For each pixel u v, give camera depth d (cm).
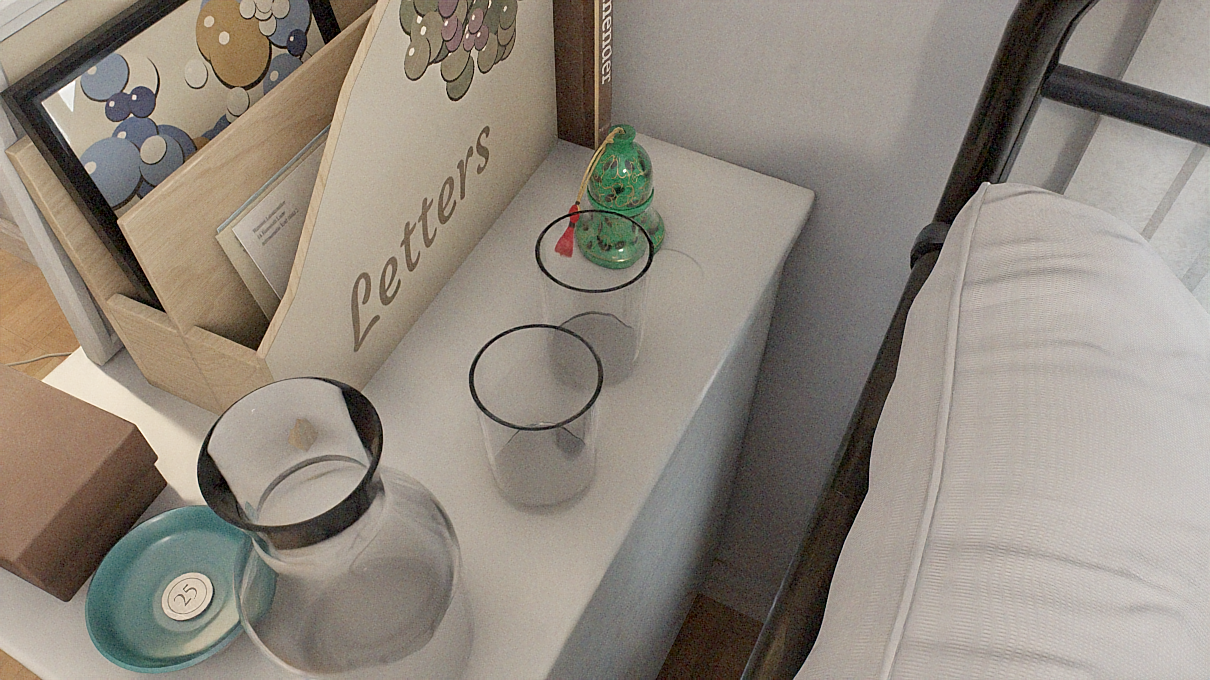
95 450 41.4
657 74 64.4
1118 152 49.9
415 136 46.8
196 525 43.2
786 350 78.5
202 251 42.5
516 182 60.7
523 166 60.9
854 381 77.1
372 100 42.2
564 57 59.8
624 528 45.1
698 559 90.7
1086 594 25.2
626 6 61.6
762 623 115.6
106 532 43.0
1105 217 36.3
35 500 39.6
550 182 62.3
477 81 51.0
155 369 48.4
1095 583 25.5
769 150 64.4
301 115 46.0
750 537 104.3
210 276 43.6
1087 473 27.2
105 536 43.0
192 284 42.6
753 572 110.0
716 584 114.2
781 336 77.6
